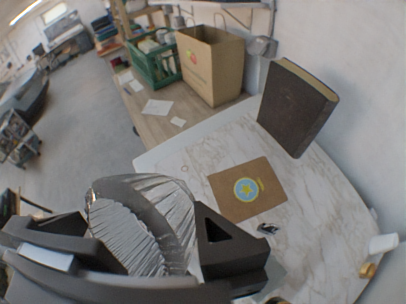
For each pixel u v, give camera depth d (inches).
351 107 14.37
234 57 23.09
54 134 78.85
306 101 12.89
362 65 9.85
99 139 70.29
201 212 3.53
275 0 14.04
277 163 18.84
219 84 26.30
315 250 12.84
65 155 68.27
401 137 7.95
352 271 9.87
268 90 16.99
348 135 16.68
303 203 15.86
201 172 19.34
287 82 13.83
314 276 11.29
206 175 19.08
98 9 134.43
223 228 2.99
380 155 12.07
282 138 19.00
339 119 17.16
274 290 11.56
